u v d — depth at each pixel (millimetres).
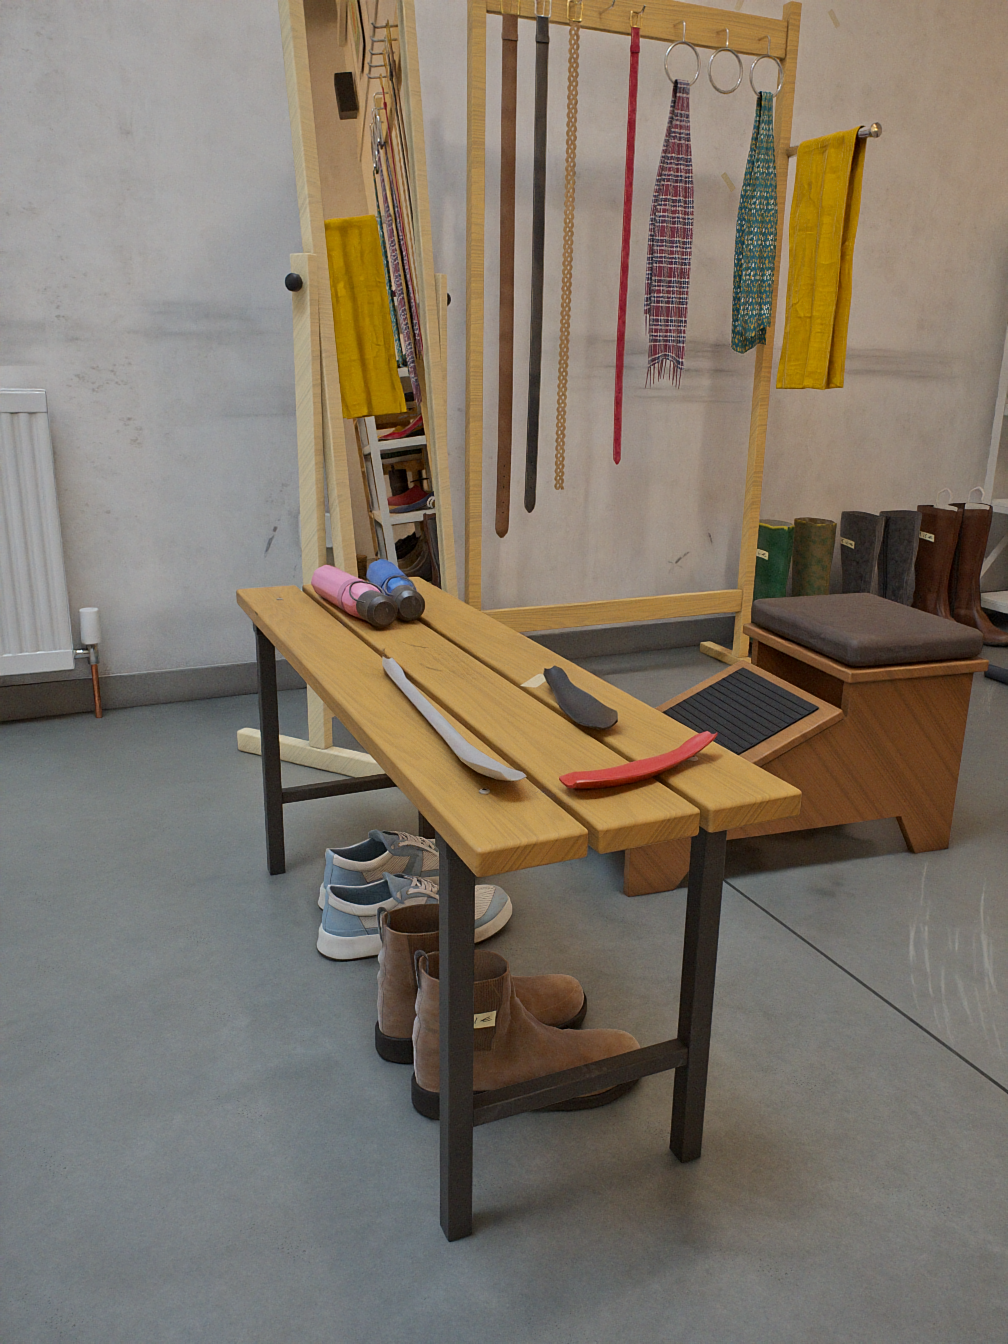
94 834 1830
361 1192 1055
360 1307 927
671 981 1425
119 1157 1095
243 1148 1111
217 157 2272
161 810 1932
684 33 2325
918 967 1469
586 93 2567
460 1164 976
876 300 3080
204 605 2512
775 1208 1044
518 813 854
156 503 2407
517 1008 1153
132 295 2275
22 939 1499
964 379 3297
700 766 961
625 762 968
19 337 2208
